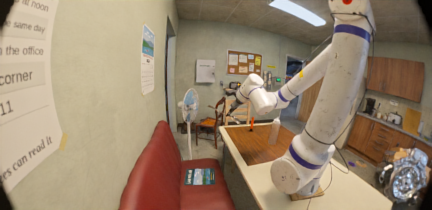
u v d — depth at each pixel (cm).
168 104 252.0
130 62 54.5
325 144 28.6
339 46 21.1
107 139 35.5
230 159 189.2
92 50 25.5
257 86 64.4
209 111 305.6
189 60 264.4
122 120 48.5
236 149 95.1
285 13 169.3
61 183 11.6
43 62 9.3
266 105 57.7
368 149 124.2
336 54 22.5
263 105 58.2
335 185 46.5
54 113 13.6
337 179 50.4
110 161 35.0
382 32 75.4
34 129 7.8
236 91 82.6
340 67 22.0
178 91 278.1
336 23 20.5
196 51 261.8
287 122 352.2
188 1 161.2
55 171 11.1
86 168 21.9
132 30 50.2
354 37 16.5
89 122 26.6
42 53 8.5
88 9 18.0
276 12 173.8
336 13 17.7
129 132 54.8
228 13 206.2
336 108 24.7
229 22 252.3
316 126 30.4
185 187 89.5
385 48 93.9
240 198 116.9
